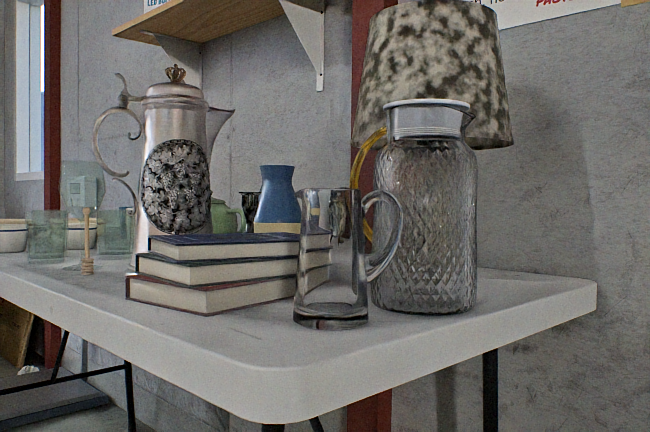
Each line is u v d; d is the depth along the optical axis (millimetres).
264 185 1213
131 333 565
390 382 501
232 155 1641
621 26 873
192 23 1545
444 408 1122
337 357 451
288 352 460
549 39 957
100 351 2364
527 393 995
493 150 1037
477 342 610
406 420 1192
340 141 1322
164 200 817
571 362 938
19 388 1693
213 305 604
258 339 501
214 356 455
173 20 1520
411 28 794
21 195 3137
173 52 1688
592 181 910
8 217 3332
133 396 2143
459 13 787
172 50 1685
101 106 2320
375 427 1189
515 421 1012
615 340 887
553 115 954
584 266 921
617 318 884
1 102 3353
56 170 2663
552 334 961
